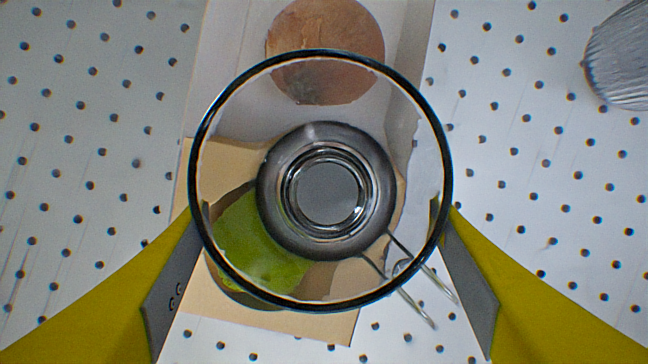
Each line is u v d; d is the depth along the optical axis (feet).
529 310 0.331
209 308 0.931
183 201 0.917
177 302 0.421
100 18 1.049
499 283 0.364
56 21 1.047
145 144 1.059
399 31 1.063
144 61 1.054
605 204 1.087
